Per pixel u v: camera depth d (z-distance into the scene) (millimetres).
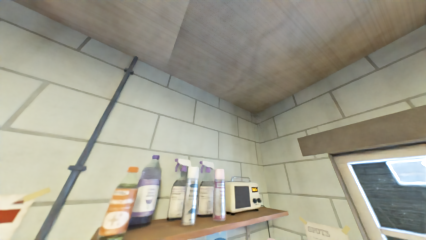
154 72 815
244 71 852
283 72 856
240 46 697
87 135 509
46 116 462
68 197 421
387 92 634
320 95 890
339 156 762
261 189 986
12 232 342
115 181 505
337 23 593
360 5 533
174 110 795
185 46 700
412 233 528
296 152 918
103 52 672
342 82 802
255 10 552
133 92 685
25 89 457
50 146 441
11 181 372
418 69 576
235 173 893
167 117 748
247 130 1180
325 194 723
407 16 566
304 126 920
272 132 1135
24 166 395
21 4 542
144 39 669
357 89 733
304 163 855
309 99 945
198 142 809
